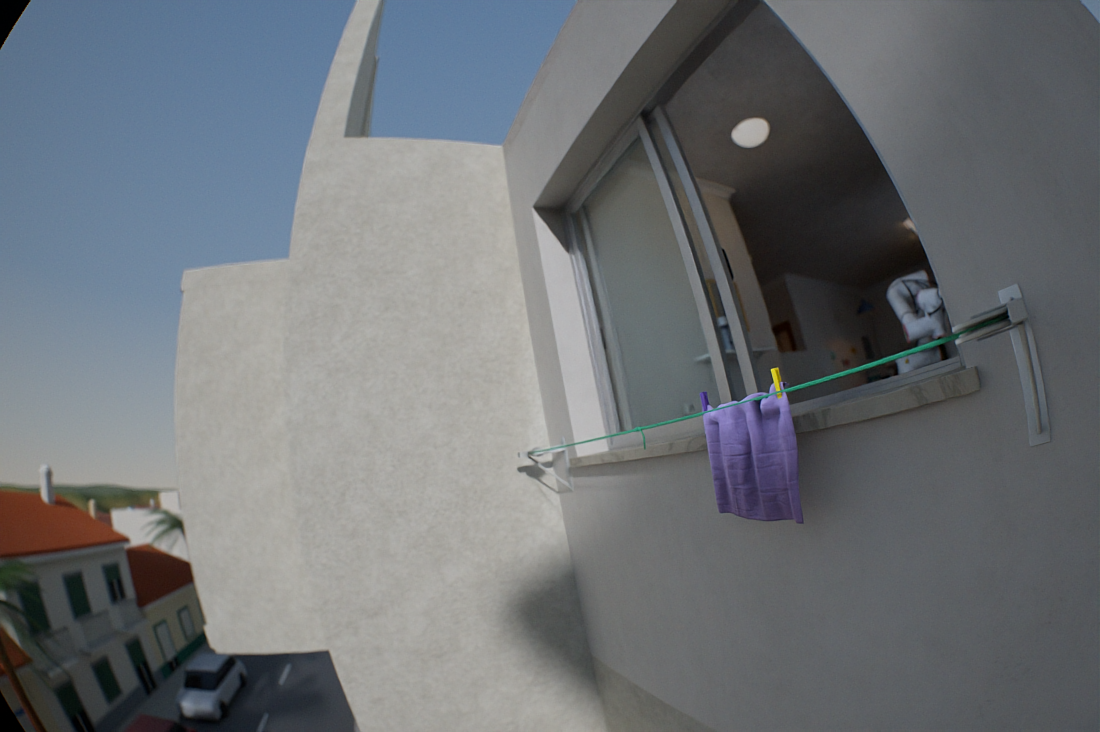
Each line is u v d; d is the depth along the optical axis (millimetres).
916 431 509
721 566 941
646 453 1171
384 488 1519
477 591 1560
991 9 175
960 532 413
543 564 1718
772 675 750
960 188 383
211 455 2187
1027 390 319
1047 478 276
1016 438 337
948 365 544
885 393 542
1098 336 193
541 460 1851
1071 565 195
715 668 937
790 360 3293
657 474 1176
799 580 721
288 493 2418
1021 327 251
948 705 322
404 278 1784
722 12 857
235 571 2041
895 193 2946
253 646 1905
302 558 2330
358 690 1192
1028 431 317
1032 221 277
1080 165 160
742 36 1407
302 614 2191
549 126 1640
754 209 3193
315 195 1666
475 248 1985
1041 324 292
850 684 549
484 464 1733
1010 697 202
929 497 478
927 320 1147
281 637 2047
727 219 2781
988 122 295
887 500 554
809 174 2670
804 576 710
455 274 1903
